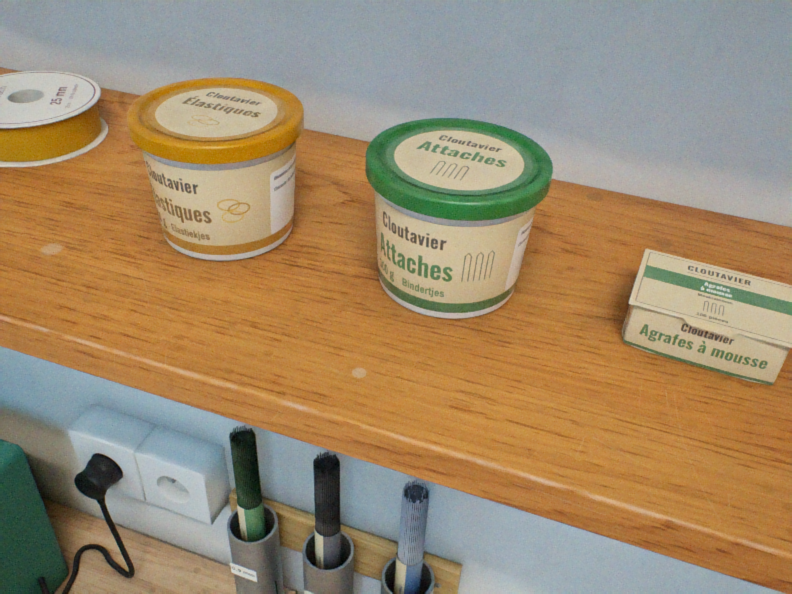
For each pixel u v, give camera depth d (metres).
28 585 0.829
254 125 0.372
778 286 0.357
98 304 0.364
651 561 0.663
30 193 0.444
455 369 0.339
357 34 0.481
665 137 0.451
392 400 0.321
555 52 0.445
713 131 0.439
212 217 0.378
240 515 0.751
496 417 0.316
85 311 0.360
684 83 0.430
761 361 0.333
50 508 0.978
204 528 0.898
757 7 0.396
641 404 0.326
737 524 0.278
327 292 0.380
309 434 0.323
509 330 0.363
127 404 0.807
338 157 0.499
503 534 0.712
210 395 0.332
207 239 0.387
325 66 0.502
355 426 0.310
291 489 0.790
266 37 0.504
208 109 0.385
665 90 0.436
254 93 0.404
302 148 0.507
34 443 0.924
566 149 0.476
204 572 0.914
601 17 0.425
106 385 0.800
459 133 0.375
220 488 0.804
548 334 0.361
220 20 0.509
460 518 0.721
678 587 0.670
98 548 0.928
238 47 0.516
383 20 0.470
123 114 0.538
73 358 0.352
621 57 0.434
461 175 0.340
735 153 0.442
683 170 0.458
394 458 0.313
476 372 0.338
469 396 0.325
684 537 0.281
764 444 0.311
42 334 0.350
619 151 0.465
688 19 0.411
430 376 0.334
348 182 0.473
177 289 0.377
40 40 0.571
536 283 0.395
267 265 0.397
